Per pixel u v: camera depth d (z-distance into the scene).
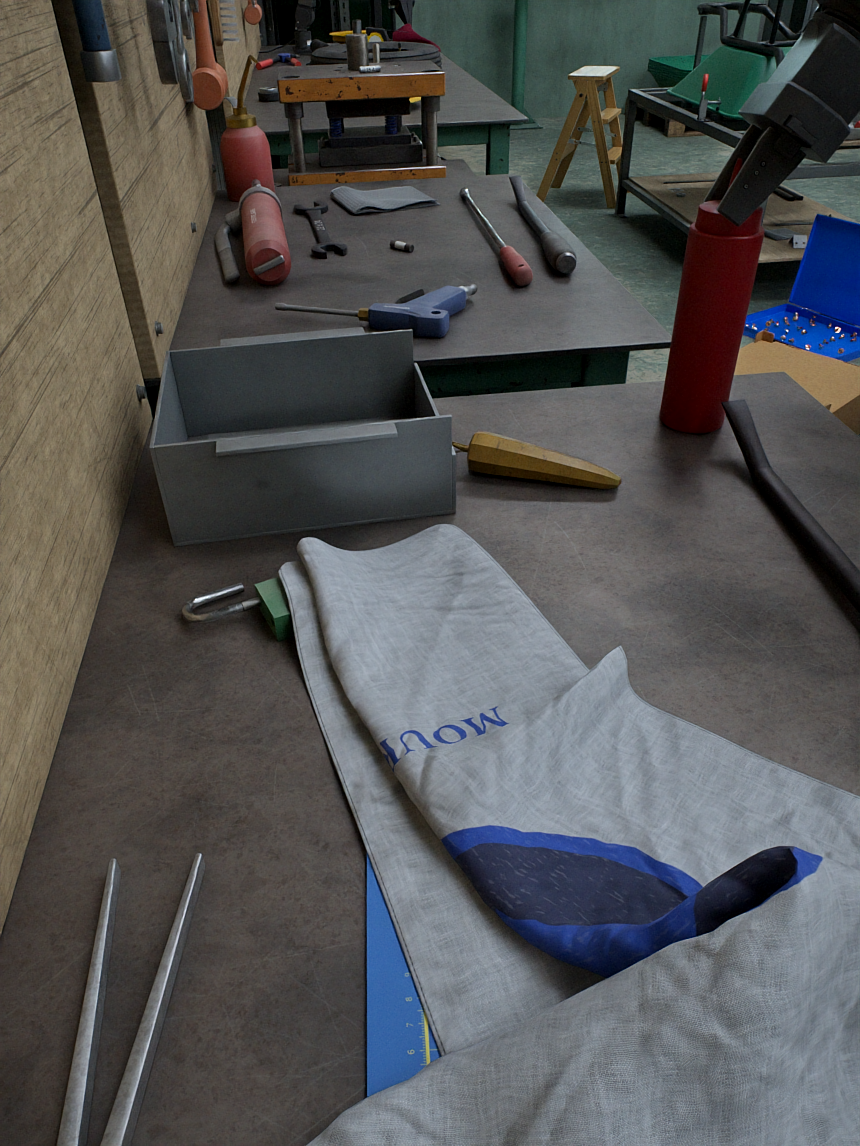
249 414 0.722
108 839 0.403
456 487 0.653
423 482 0.602
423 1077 0.301
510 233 1.205
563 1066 0.280
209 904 0.374
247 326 0.937
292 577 0.525
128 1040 0.328
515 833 0.381
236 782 0.428
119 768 0.437
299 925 0.365
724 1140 0.277
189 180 1.140
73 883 0.384
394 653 0.492
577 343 0.876
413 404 0.744
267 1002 0.339
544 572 0.563
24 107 0.494
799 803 0.407
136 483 0.669
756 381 0.792
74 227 0.571
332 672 0.485
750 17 6.587
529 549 0.584
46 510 0.467
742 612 0.525
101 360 0.607
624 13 6.463
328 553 0.536
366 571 0.549
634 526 0.604
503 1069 0.291
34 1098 0.313
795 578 0.551
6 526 0.410
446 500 0.615
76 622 0.499
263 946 0.358
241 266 1.112
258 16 2.487
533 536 0.597
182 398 0.703
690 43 6.642
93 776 0.433
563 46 6.544
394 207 1.318
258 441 0.552
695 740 0.436
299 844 0.398
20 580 0.421
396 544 0.584
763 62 3.224
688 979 0.281
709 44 6.663
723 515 0.613
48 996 0.343
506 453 0.644
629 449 0.694
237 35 2.240
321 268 1.097
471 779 0.389
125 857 0.394
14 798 0.390
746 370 2.432
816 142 0.551
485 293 1.005
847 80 0.546
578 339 0.885
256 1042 0.327
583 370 0.926
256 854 0.394
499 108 2.081
